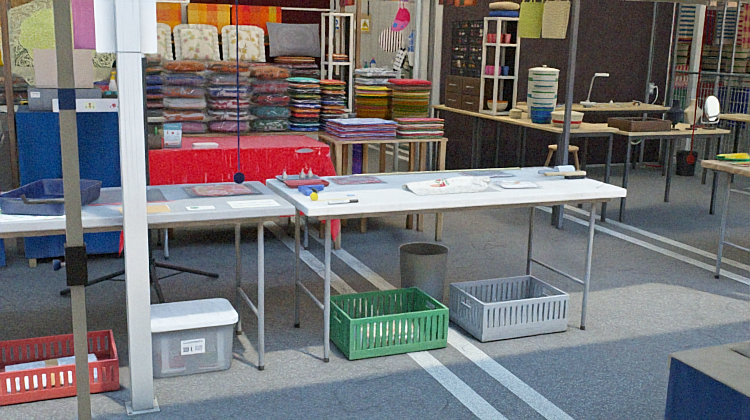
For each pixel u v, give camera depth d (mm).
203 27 7165
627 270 5207
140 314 3004
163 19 7111
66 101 1509
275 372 3482
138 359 3037
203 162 5015
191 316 3433
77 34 5183
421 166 5995
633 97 9583
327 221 3463
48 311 4158
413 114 5771
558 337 3988
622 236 6124
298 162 5267
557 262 5351
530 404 3240
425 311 3720
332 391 3311
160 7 7078
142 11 2860
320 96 5904
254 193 3564
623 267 5274
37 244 4878
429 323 3741
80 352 1621
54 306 4235
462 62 7819
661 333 4082
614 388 3414
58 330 3899
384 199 3510
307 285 4710
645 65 9551
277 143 5381
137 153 2878
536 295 4290
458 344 3858
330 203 3365
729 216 6961
